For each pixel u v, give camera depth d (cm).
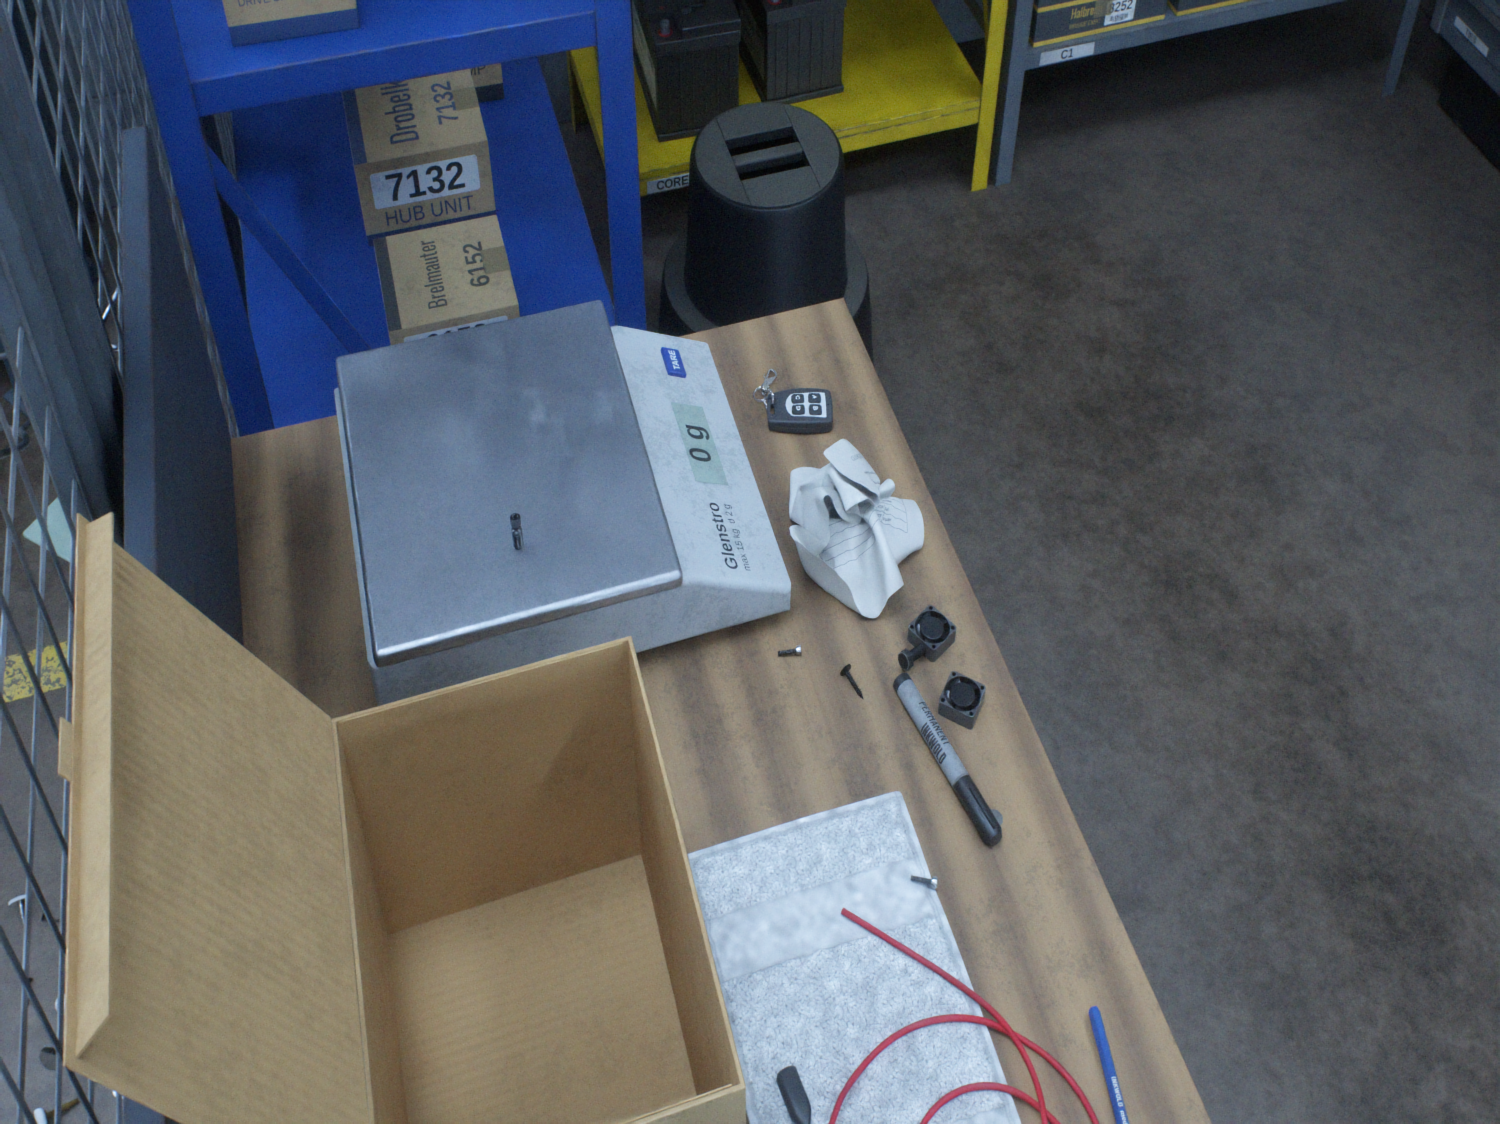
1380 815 223.5
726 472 126.3
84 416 95.8
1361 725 233.2
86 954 63.3
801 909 106.5
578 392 125.6
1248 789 226.0
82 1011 61.8
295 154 203.8
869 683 119.0
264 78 137.2
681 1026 101.1
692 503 121.7
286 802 83.2
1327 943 210.9
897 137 301.6
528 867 105.9
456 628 110.4
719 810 111.8
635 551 114.9
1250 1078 199.1
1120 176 317.9
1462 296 294.4
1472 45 313.0
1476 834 221.6
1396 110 332.1
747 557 120.2
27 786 226.0
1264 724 233.2
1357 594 249.0
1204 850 219.7
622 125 150.4
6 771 227.6
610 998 102.4
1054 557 253.6
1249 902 214.7
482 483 119.2
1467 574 251.7
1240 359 283.5
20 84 88.9
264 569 126.0
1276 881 216.7
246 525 129.0
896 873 108.2
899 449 134.8
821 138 253.9
